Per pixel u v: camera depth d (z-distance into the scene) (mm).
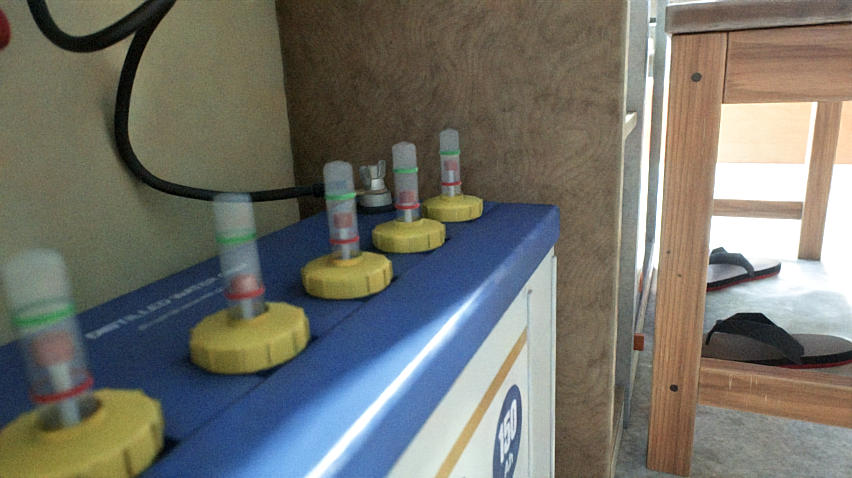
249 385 213
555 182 511
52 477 151
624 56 462
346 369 221
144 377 223
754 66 527
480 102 519
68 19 385
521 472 411
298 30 572
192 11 480
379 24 537
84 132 400
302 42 574
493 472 342
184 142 481
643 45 616
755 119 2027
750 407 612
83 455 157
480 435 313
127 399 183
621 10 454
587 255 518
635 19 613
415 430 221
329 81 574
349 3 543
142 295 311
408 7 522
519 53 494
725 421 748
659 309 612
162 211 465
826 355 856
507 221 422
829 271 1238
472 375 295
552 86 491
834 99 510
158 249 463
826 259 1311
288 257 364
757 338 860
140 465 167
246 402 202
